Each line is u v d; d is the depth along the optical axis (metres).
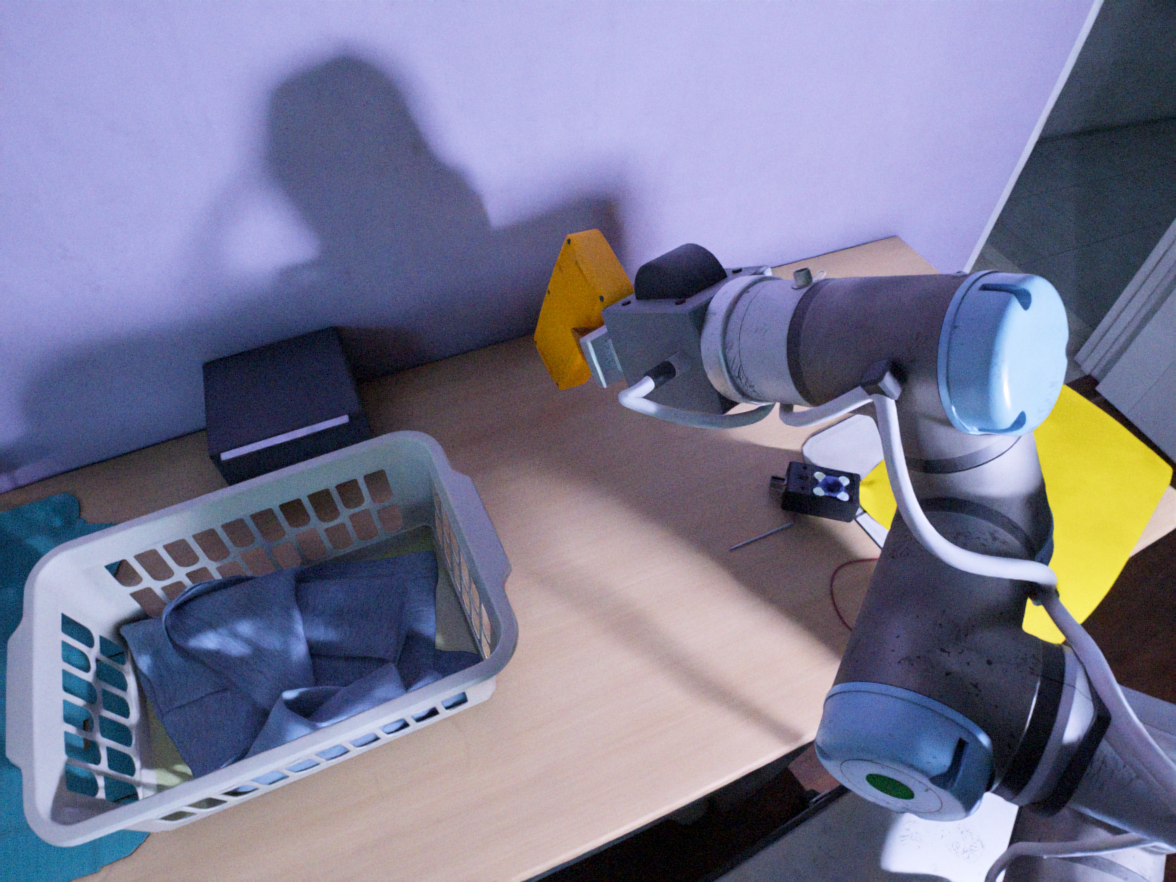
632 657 0.478
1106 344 1.646
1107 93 2.541
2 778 0.403
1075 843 0.331
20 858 0.374
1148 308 1.522
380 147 0.484
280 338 0.570
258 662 0.445
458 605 0.497
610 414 0.621
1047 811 0.214
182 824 0.391
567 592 0.509
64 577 0.399
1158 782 0.177
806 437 0.608
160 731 0.429
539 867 0.393
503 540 0.536
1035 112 0.748
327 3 0.398
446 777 0.424
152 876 0.378
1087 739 0.200
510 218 0.578
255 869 0.385
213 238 0.480
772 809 1.072
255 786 0.382
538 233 0.602
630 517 0.552
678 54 0.523
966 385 0.233
